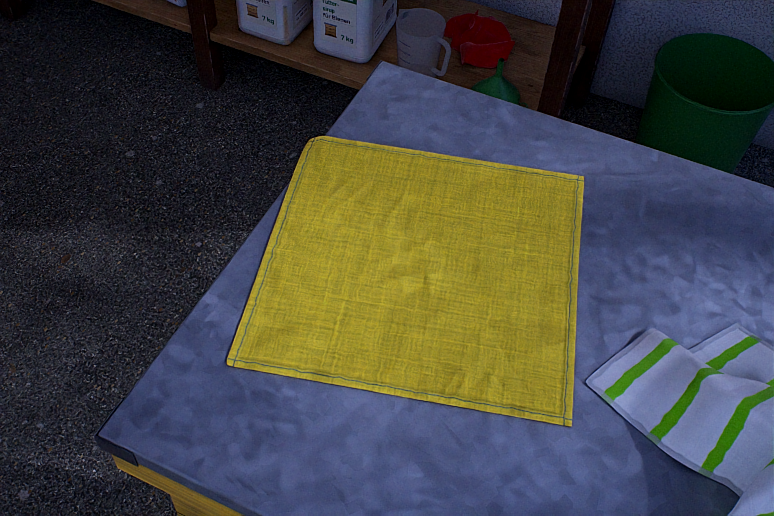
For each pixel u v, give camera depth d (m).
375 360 0.621
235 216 1.987
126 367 1.718
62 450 1.599
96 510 1.528
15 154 2.091
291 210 0.712
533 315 0.652
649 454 0.582
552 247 0.696
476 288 0.666
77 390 1.681
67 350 1.739
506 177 0.745
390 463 0.571
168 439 0.577
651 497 0.562
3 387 1.679
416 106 0.803
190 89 2.269
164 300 1.827
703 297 0.670
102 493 1.548
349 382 0.608
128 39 2.396
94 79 2.281
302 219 0.706
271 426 0.586
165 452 0.571
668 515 0.555
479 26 2.121
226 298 0.653
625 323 0.652
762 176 2.134
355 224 0.704
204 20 2.092
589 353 0.633
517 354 0.629
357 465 0.569
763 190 0.748
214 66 2.212
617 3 2.097
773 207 0.735
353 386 0.607
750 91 1.995
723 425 0.569
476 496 0.559
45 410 1.651
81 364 1.719
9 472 1.568
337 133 0.776
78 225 1.953
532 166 0.757
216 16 2.172
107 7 2.488
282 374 0.611
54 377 1.698
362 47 2.023
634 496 0.562
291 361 0.618
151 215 1.980
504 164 0.756
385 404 0.600
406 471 0.568
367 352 0.625
